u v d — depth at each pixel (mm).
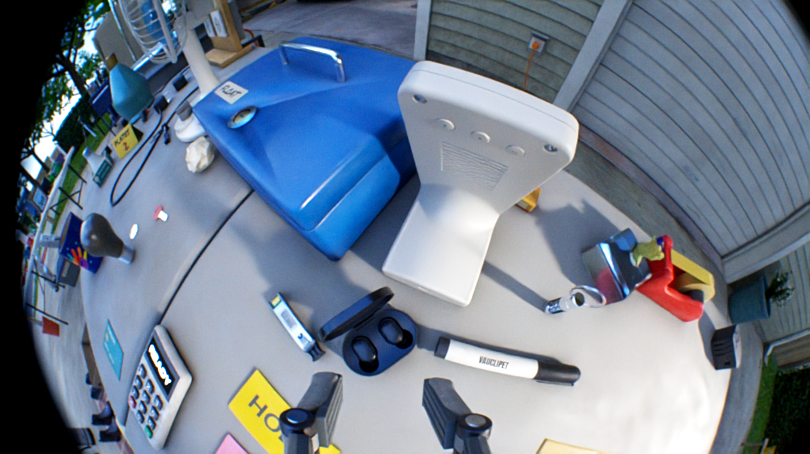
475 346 173
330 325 128
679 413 141
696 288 171
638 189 1382
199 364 130
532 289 209
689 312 182
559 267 222
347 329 161
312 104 154
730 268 1097
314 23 2187
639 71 983
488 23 1194
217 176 222
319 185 124
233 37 321
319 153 133
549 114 76
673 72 803
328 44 208
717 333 186
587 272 223
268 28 2219
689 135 992
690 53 617
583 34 921
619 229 255
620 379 171
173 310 144
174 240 177
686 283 181
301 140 137
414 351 176
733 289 1108
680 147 1108
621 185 1360
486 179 139
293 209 117
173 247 173
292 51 201
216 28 296
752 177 669
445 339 171
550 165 92
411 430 145
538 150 86
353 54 196
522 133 80
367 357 152
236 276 178
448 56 1584
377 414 148
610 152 1509
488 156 110
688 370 170
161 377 93
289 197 118
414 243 192
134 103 228
